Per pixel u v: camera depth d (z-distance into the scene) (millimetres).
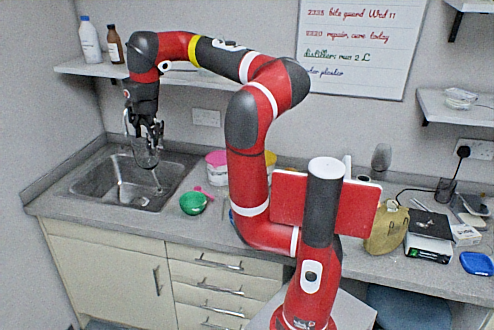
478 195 1434
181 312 1651
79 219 1420
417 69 1376
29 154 1467
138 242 1466
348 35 1364
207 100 1675
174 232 1339
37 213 1467
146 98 1003
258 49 1489
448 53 1323
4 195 1382
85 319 1971
